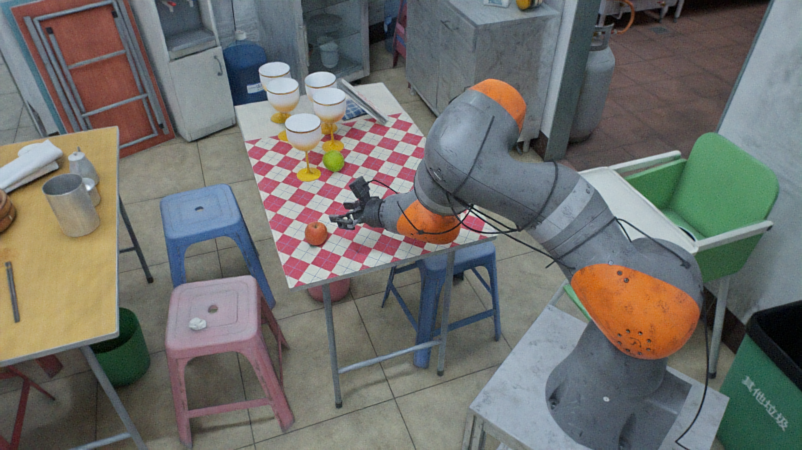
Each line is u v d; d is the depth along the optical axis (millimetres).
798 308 1718
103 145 1965
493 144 936
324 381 2090
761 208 1647
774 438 1668
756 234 1604
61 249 1569
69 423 1954
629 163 1825
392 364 2149
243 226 2118
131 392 2048
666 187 1923
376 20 4273
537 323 1418
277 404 1866
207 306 1773
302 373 2116
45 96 2892
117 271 1513
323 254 1560
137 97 3046
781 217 1874
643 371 1068
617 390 1081
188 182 3006
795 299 1892
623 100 3717
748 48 4359
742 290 2091
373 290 2433
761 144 1884
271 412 1993
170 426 1949
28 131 3379
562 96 2915
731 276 2124
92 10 2813
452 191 973
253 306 1772
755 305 2051
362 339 2236
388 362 2156
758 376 1676
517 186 937
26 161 1787
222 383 2080
